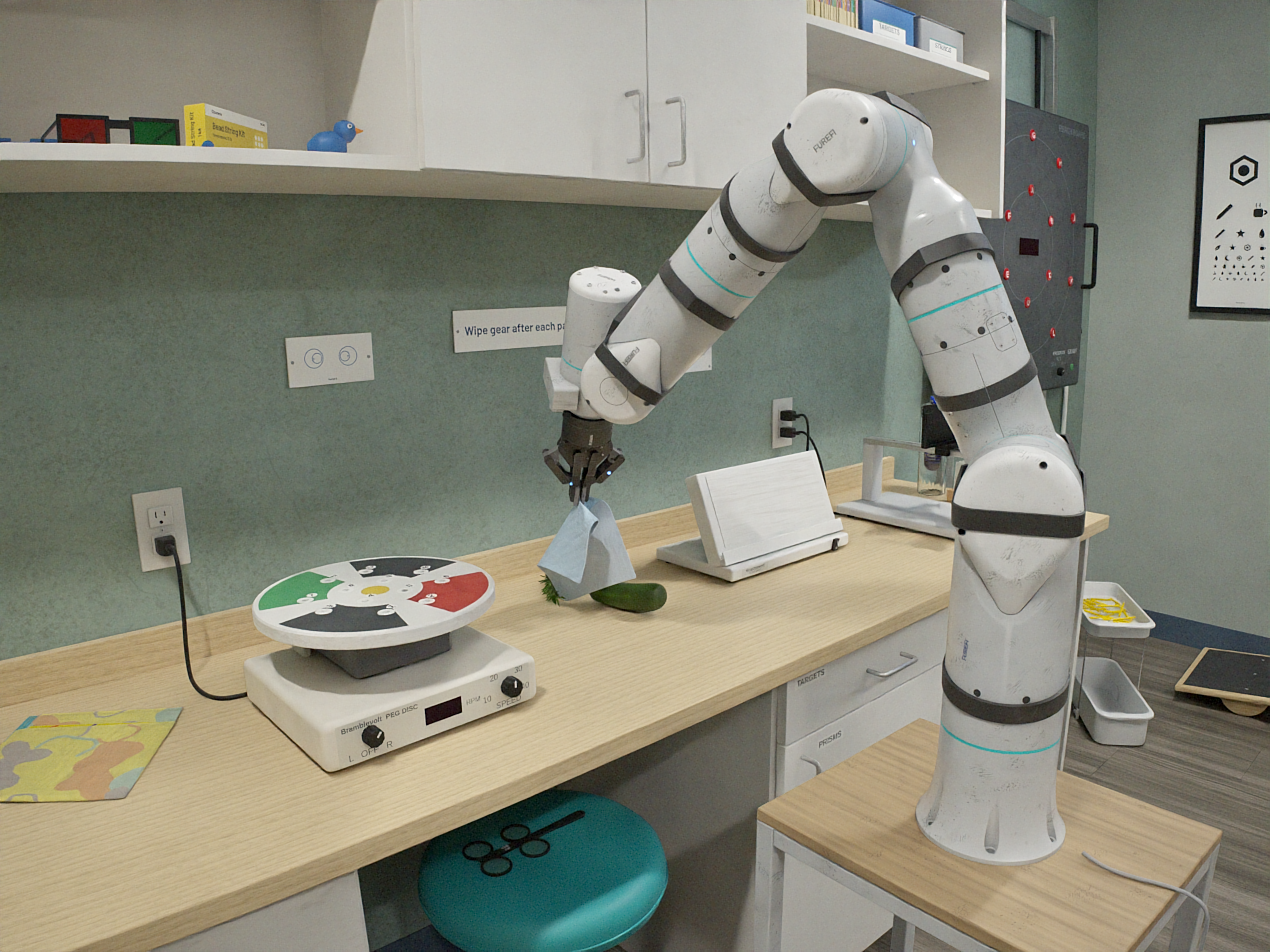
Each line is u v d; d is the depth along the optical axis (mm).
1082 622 2543
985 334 869
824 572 1624
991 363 870
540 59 1184
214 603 1300
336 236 1343
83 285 1123
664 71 1326
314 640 967
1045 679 843
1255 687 2508
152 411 1206
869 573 1611
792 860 1360
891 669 1462
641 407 1077
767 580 1589
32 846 806
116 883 758
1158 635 3103
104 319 1147
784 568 1654
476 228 1498
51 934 684
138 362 1184
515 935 1070
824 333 2143
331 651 1074
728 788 1394
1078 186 2748
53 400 1119
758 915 1019
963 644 874
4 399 1079
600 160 1274
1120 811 943
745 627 1371
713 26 1377
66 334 1118
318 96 1276
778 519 1689
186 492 1252
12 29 1002
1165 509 3032
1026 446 823
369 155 1072
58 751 986
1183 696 2650
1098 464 3199
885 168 860
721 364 1928
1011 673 843
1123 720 2363
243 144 1120
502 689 1084
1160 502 3042
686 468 1904
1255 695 2456
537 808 1324
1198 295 2830
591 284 1170
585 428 1289
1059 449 859
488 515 1598
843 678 1372
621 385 1072
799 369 2100
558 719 1087
